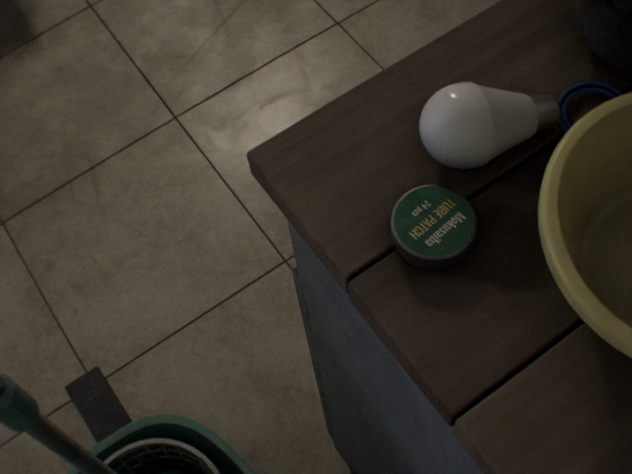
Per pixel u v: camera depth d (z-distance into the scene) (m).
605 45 0.605
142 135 1.684
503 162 0.605
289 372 1.426
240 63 1.752
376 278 0.570
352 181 0.607
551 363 0.532
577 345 0.536
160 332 1.478
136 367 1.451
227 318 1.482
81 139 1.693
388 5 1.798
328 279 0.658
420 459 0.745
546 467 0.501
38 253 1.574
